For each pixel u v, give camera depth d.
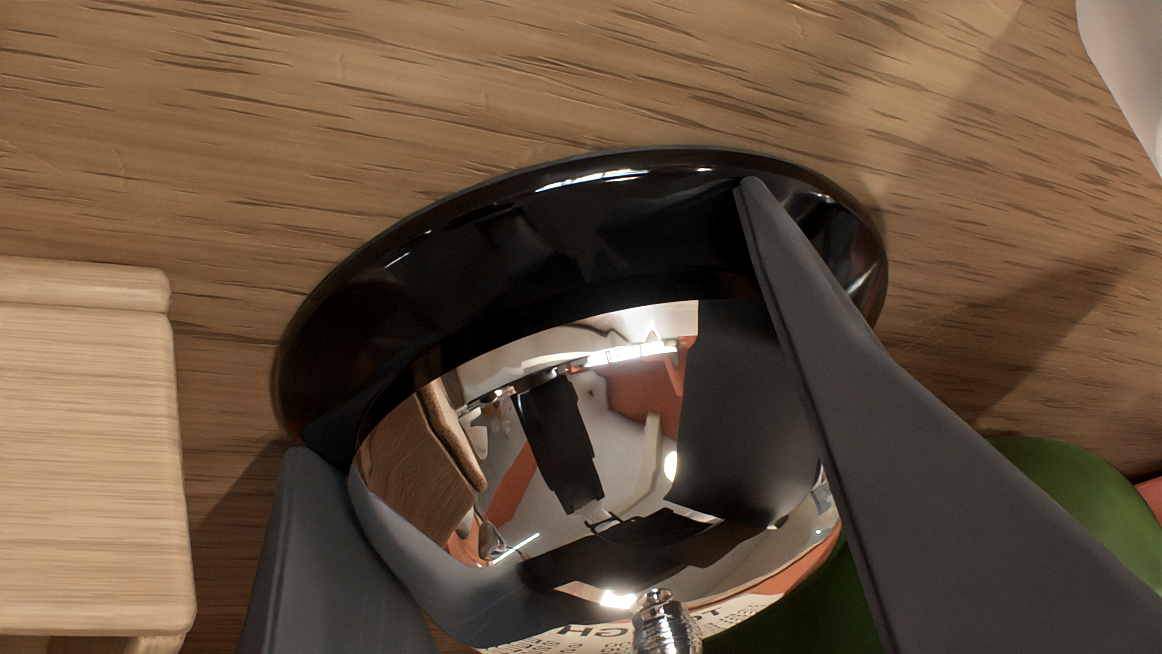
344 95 0.112
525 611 0.132
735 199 0.130
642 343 0.125
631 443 0.124
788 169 0.135
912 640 0.086
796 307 0.114
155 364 0.119
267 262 0.132
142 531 0.108
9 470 0.104
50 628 0.100
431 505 0.131
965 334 0.191
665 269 0.131
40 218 0.115
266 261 0.131
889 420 0.099
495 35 0.110
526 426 0.125
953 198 0.154
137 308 0.123
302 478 0.153
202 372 0.147
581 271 0.129
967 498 0.090
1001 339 0.197
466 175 0.127
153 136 0.110
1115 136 0.150
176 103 0.107
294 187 0.122
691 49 0.118
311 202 0.125
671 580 0.130
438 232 0.127
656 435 0.124
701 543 0.127
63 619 0.100
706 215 0.131
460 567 0.131
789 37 0.120
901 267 0.167
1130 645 0.074
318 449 0.156
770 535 0.131
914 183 0.149
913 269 0.168
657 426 0.125
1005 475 0.089
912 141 0.141
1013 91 0.136
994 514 0.088
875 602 0.090
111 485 0.109
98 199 0.115
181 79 0.105
